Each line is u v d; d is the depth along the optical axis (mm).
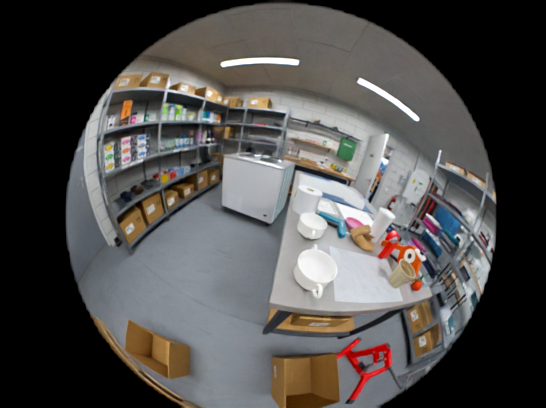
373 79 764
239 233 1715
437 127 644
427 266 804
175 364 202
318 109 2198
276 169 1530
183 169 1678
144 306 523
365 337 726
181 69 670
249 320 838
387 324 805
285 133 2594
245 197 1847
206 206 2062
